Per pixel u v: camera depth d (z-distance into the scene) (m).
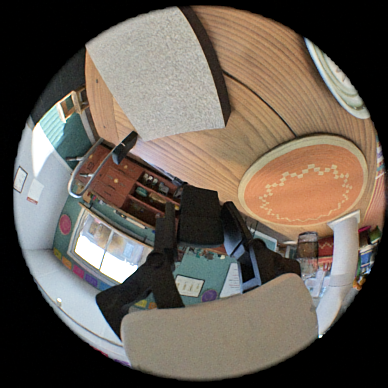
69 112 0.501
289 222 0.238
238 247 0.072
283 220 0.239
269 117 0.081
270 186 0.160
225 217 0.092
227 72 0.058
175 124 0.086
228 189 0.220
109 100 0.099
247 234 0.067
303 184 0.123
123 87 0.055
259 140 0.109
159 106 0.073
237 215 0.080
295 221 0.220
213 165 0.176
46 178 0.549
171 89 0.058
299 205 0.164
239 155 0.140
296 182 0.128
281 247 4.136
